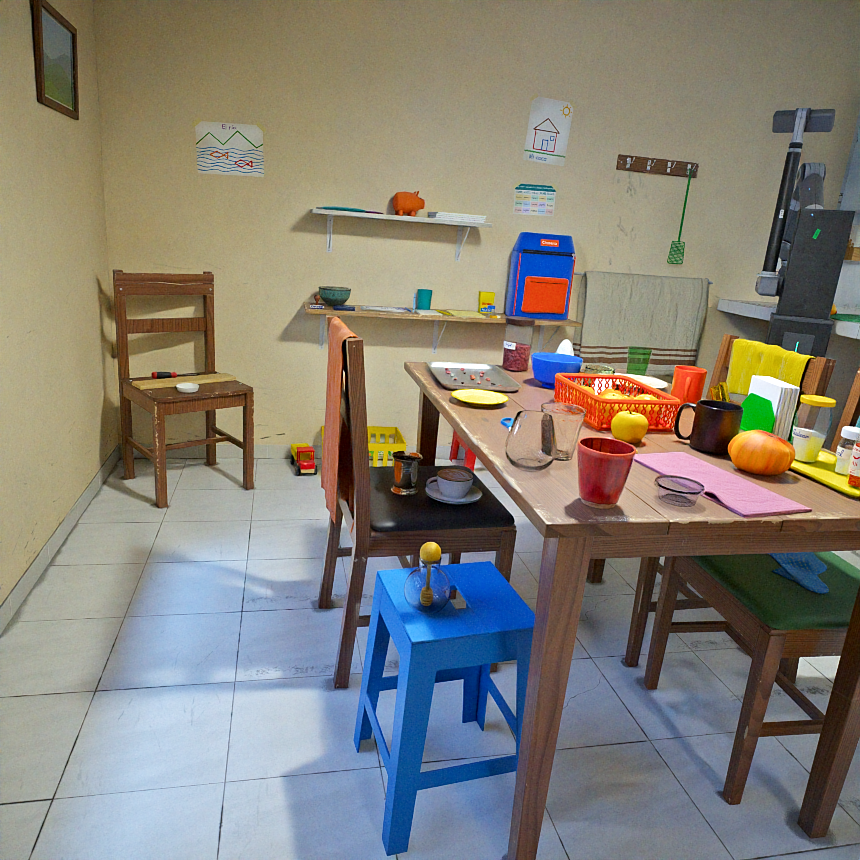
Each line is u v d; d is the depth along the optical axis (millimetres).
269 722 1591
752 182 3464
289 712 1629
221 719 1589
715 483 1184
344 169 3040
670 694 1807
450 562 2155
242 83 2857
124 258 2960
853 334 2768
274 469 3208
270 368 3232
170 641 1862
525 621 1270
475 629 1231
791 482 1239
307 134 2966
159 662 1772
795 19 3264
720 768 1560
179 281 2875
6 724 1522
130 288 2749
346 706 1665
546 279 3167
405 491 1794
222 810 1346
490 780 1473
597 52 3119
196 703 1634
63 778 1391
